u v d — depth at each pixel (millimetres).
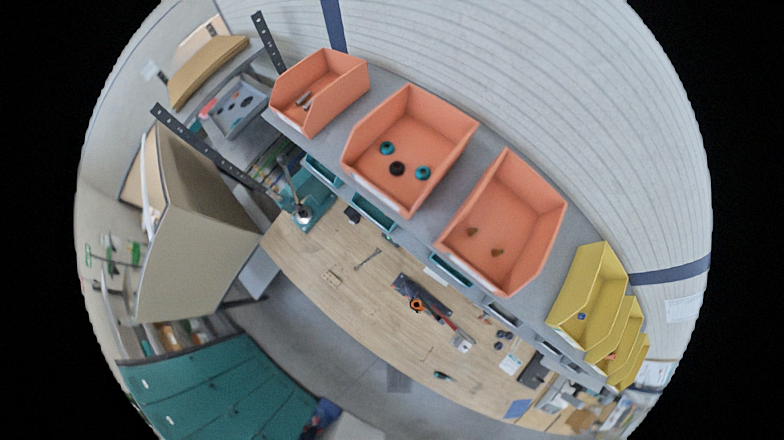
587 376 449
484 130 387
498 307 550
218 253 827
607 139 189
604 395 279
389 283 984
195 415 360
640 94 80
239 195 1796
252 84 861
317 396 1534
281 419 934
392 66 410
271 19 409
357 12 294
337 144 375
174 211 471
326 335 1714
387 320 940
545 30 140
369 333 923
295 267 996
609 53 84
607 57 93
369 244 1029
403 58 369
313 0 288
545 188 279
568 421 640
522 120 312
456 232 331
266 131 762
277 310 1756
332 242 1030
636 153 148
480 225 334
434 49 302
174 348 732
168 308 561
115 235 712
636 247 237
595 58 112
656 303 192
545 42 157
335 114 383
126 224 1014
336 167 363
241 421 641
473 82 319
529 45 181
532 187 302
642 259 228
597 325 248
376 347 905
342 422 1266
